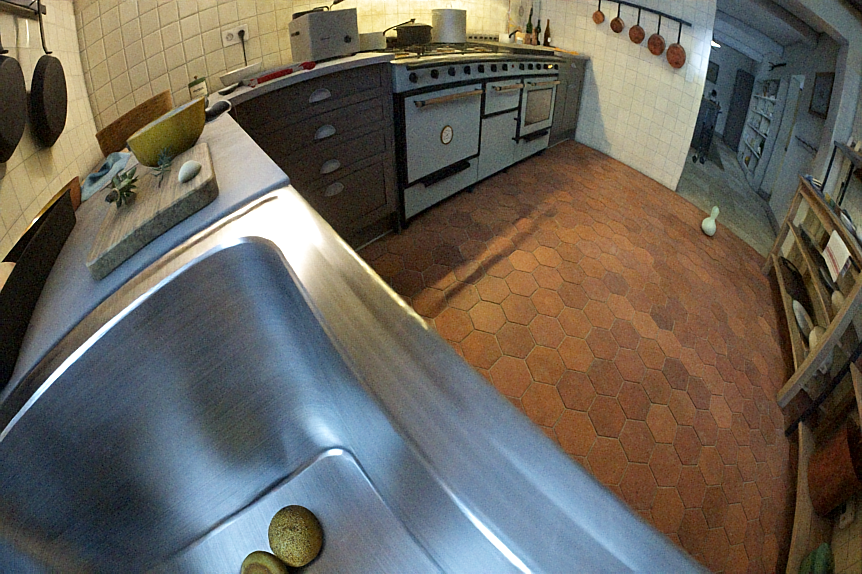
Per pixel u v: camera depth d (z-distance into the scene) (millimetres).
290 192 223
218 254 182
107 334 125
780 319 1135
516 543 72
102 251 152
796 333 812
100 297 142
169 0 714
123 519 146
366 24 1578
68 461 92
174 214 200
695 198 2313
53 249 180
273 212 206
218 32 1005
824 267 693
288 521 270
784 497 436
